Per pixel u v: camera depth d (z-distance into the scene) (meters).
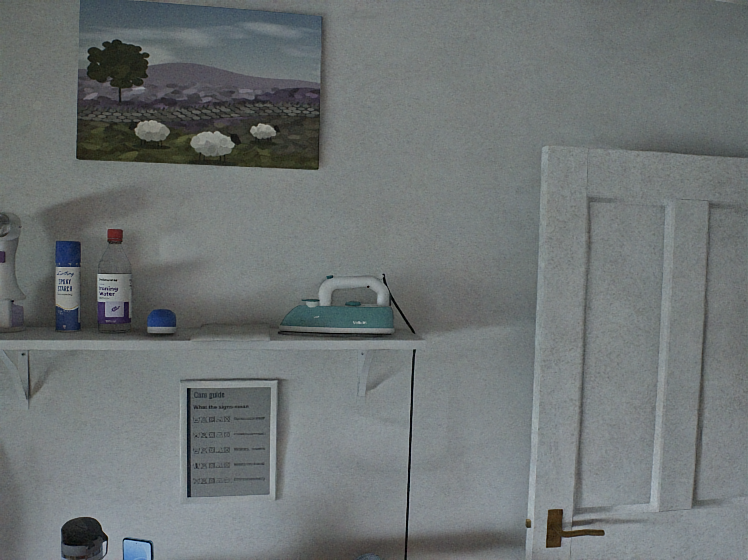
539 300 1.520
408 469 1.566
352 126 1.569
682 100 1.744
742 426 1.619
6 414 1.444
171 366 1.512
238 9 1.482
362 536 1.625
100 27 1.425
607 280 1.538
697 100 1.753
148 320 1.347
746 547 1.623
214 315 1.526
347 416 1.602
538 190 1.672
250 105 1.499
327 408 1.591
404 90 1.590
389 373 1.617
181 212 1.500
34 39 1.417
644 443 1.575
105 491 1.496
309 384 1.579
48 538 1.475
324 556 1.608
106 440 1.491
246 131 1.501
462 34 1.612
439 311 1.635
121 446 1.498
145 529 1.518
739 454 1.622
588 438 1.550
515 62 1.643
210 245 1.517
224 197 1.518
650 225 1.549
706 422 1.601
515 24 1.638
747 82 1.783
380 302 1.474
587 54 1.681
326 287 1.444
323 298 1.444
